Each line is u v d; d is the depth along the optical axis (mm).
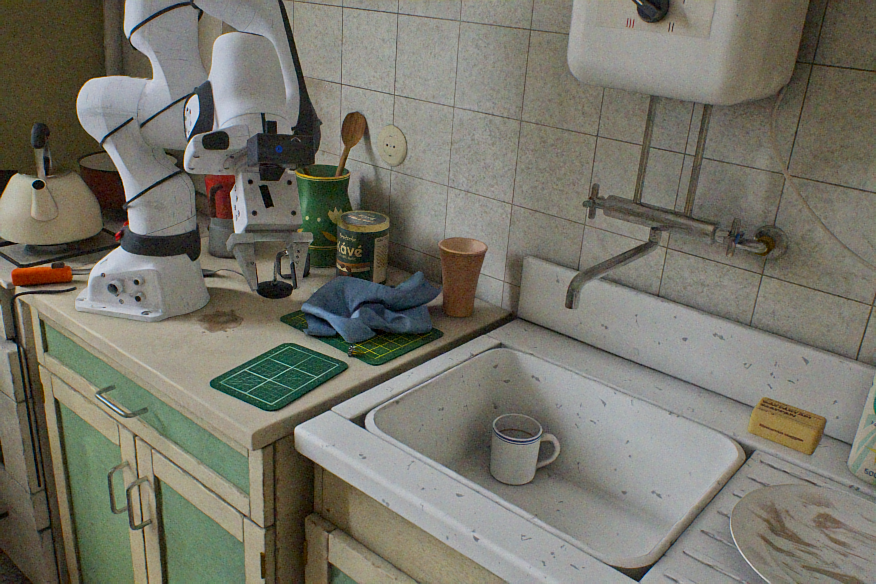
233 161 952
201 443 1190
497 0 1328
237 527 1168
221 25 1667
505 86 1361
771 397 1166
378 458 1006
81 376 1416
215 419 1091
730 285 1190
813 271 1106
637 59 981
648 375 1267
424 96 1484
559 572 836
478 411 1323
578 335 1363
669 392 1219
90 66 2034
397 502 956
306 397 1134
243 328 1329
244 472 1128
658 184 1224
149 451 1298
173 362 1204
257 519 1124
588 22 1011
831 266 1089
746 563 877
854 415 1095
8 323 1539
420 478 973
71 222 1579
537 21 1289
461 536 896
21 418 1578
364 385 1192
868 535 917
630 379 1251
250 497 1121
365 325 1297
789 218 1109
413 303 1366
